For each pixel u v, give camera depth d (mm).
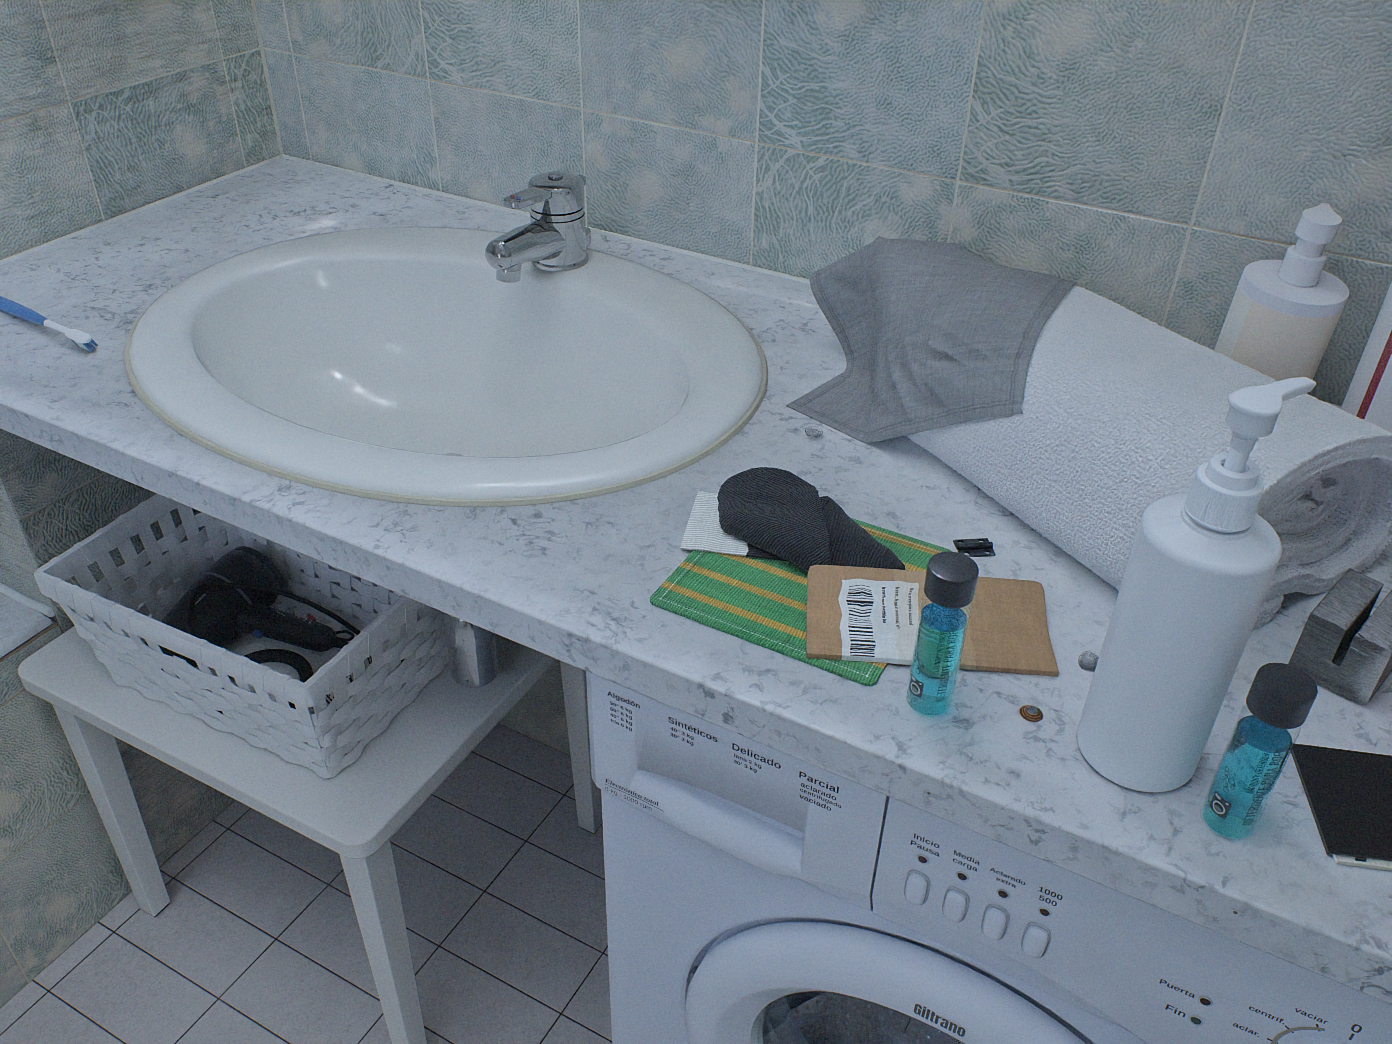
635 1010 1048
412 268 1196
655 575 784
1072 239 1027
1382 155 880
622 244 1247
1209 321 1005
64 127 1197
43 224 1208
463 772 1800
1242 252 964
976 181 1043
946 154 1044
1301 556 768
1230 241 964
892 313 930
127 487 1401
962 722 677
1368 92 864
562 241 1141
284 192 1353
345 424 1162
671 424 925
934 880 735
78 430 919
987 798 633
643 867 920
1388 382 806
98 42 1202
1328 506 782
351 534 815
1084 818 621
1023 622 742
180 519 1489
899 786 661
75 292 1124
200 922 1574
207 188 1359
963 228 1071
